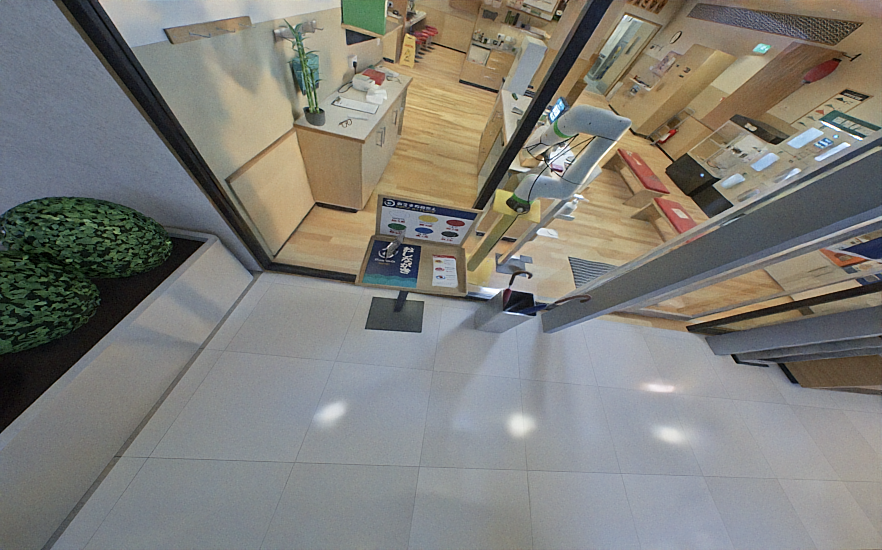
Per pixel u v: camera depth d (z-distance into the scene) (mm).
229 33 1076
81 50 697
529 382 1814
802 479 1821
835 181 826
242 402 1378
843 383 2110
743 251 1002
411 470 1360
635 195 3771
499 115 3005
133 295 1163
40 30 663
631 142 6238
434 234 1175
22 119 897
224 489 1166
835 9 3820
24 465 839
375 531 1191
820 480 1847
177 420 1276
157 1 806
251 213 1528
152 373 1224
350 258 2141
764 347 2094
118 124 890
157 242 1148
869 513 1776
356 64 2283
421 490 1318
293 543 1113
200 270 1330
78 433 974
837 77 3763
